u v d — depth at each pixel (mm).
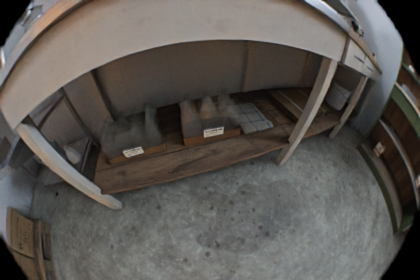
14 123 106
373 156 642
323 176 738
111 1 96
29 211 433
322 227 513
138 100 911
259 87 1132
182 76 884
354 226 420
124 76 742
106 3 95
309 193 679
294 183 742
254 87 1119
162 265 479
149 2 125
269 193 721
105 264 423
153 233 597
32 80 100
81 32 111
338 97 840
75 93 655
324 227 509
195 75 906
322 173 755
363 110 869
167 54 735
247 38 217
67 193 698
